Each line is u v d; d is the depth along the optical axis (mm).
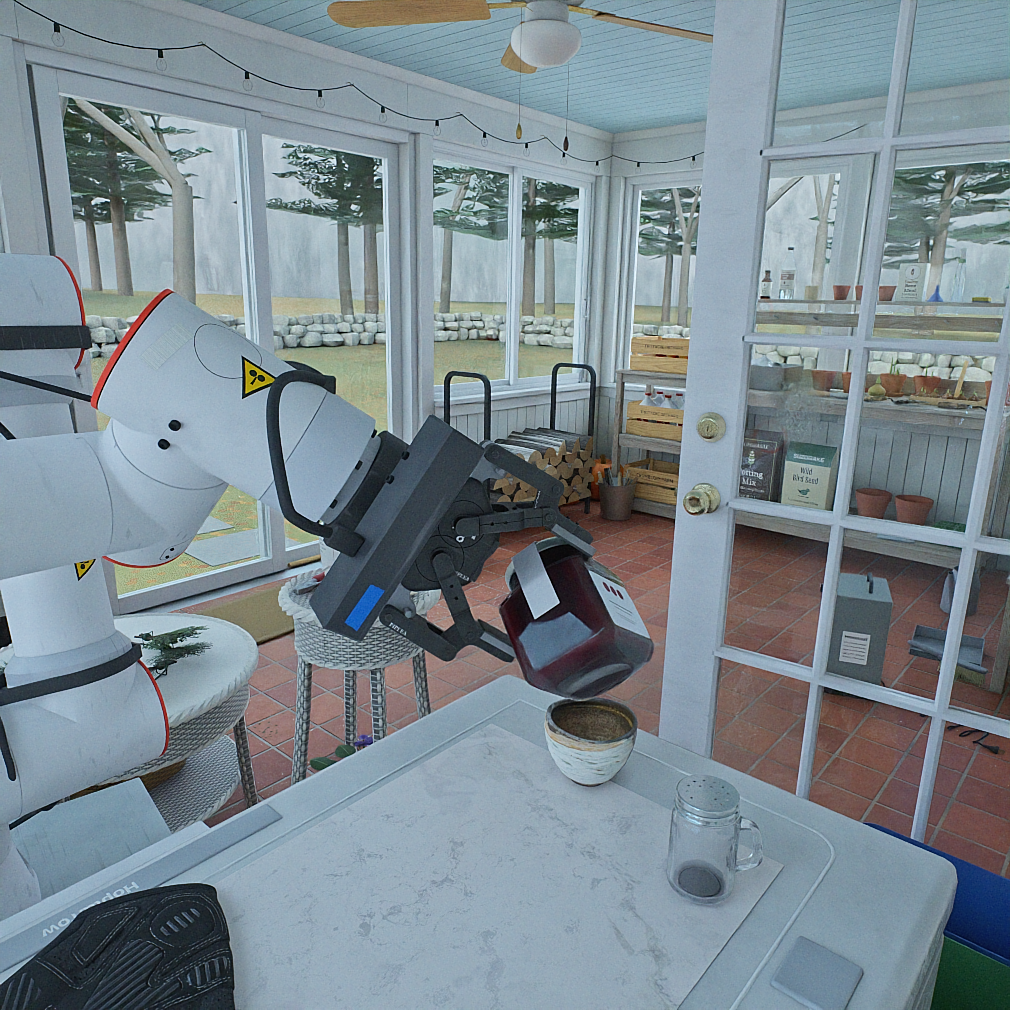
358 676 2753
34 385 695
